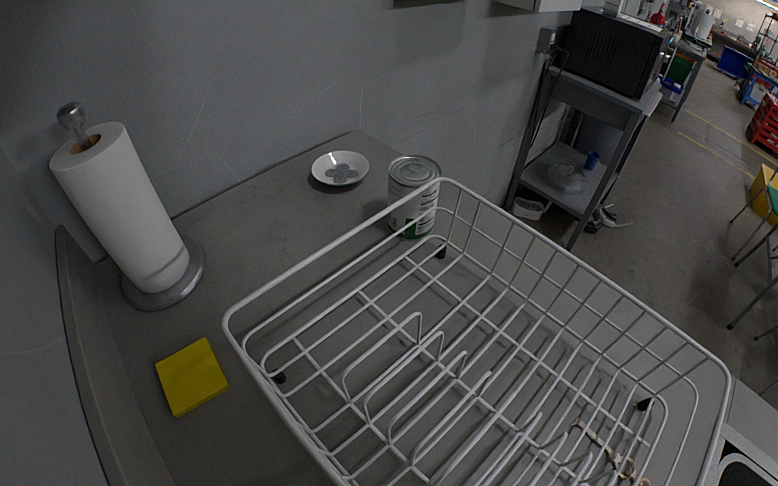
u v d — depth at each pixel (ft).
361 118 2.555
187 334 1.306
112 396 0.895
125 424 0.853
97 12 1.007
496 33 3.140
